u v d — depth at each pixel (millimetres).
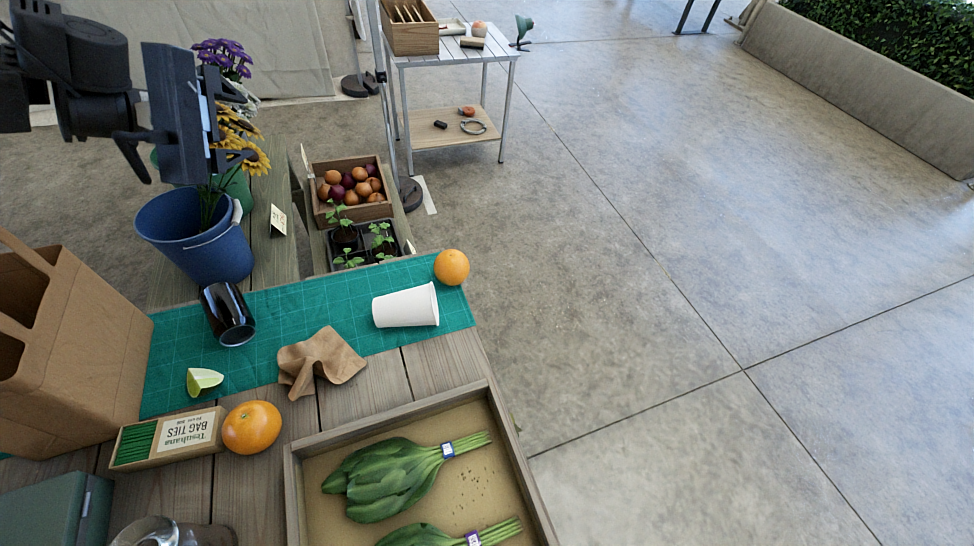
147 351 683
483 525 574
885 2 2908
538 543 567
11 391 452
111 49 371
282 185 1250
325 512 564
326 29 2292
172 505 558
